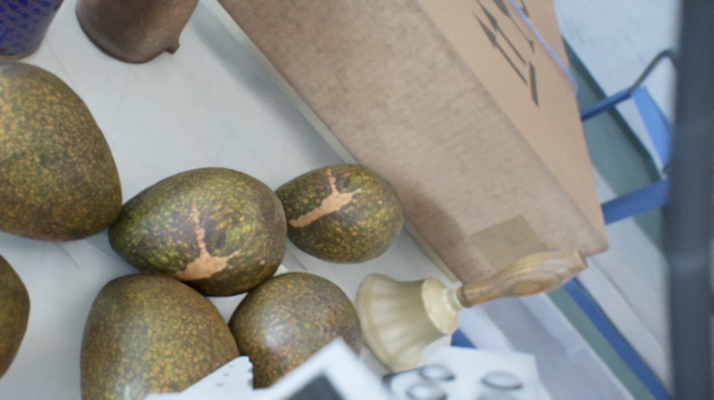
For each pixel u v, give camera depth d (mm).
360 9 351
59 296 250
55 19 330
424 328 372
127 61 352
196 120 375
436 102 364
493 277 350
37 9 264
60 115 211
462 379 80
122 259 282
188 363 197
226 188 257
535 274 324
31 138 201
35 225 218
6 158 198
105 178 233
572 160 421
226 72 428
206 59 418
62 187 213
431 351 437
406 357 388
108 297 228
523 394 73
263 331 235
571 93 577
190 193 254
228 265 250
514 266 337
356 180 339
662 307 1228
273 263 263
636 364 1253
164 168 333
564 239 381
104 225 247
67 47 326
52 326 241
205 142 371
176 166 341
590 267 1247
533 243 392
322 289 250
